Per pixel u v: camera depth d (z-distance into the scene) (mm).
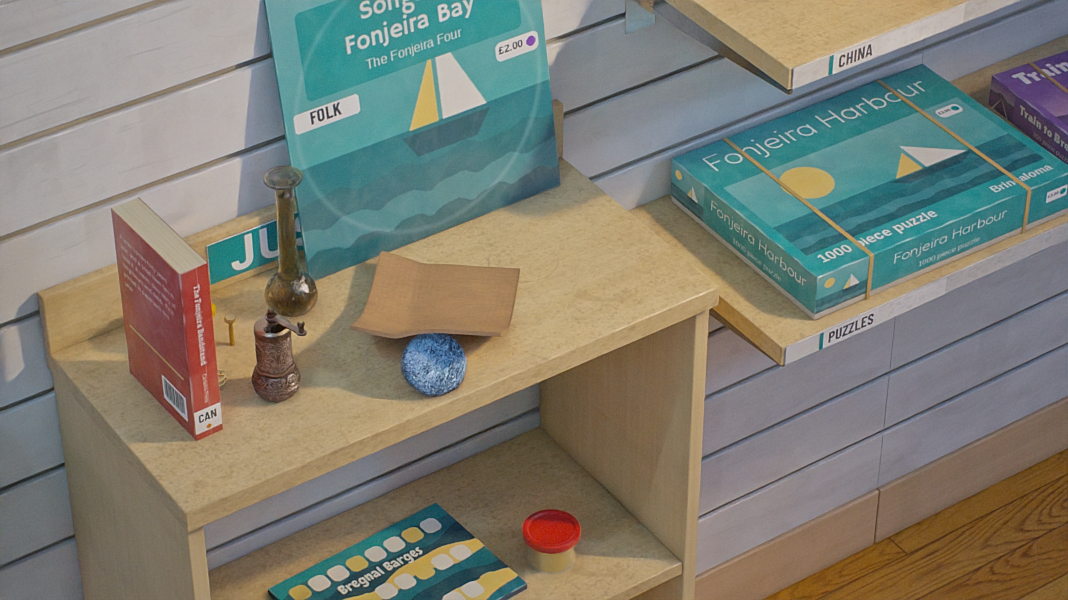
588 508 3023
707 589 3503
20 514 2741
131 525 2613
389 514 3014
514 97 2787
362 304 2697
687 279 2731
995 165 3000
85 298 2620
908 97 3113
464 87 2746
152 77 2550
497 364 2620
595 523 3002
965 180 2978
